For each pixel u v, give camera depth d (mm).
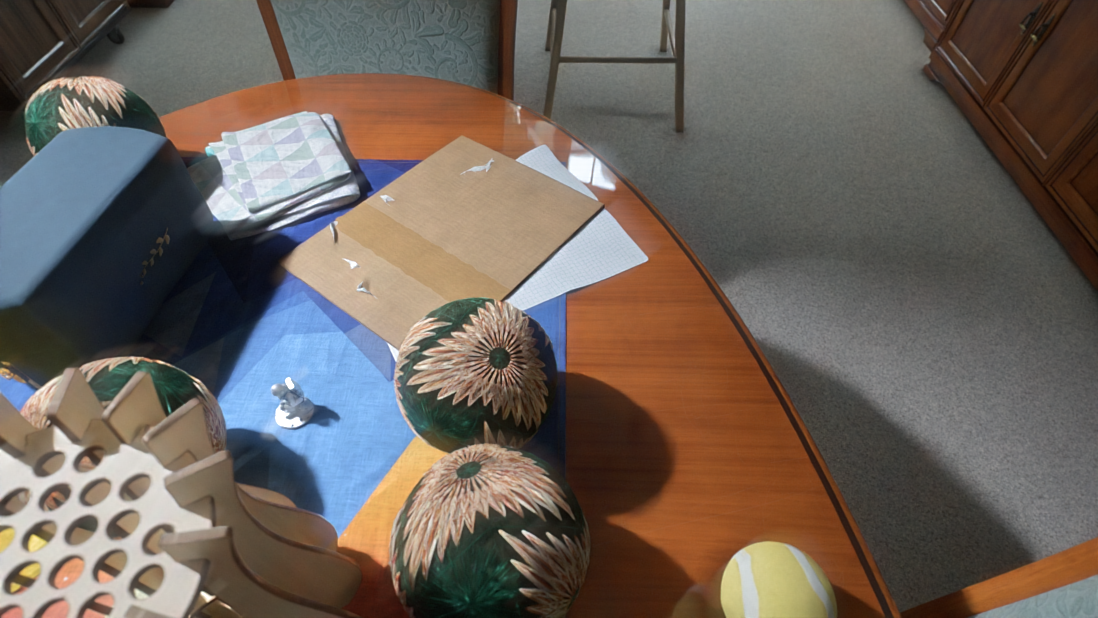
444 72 941
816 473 452
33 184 484
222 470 228
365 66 940
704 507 435
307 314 551
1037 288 1558
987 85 1903
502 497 317
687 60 2308
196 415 242
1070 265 1609
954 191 1806
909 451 1269
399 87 801
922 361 1415
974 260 1623
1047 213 1669
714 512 433
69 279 438
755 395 495
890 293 1550
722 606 370
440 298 557
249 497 296
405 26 900
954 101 2115
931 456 1262
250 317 549
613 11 2574
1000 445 1277
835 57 2315
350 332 538
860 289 1559
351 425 478
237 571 236
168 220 530
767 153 1931
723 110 2089
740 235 1690
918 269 1603
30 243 440
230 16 2560
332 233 614
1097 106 1517
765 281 1579
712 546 418
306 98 784
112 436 251
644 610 392
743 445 467
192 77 2246
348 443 468
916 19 2508
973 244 1662
